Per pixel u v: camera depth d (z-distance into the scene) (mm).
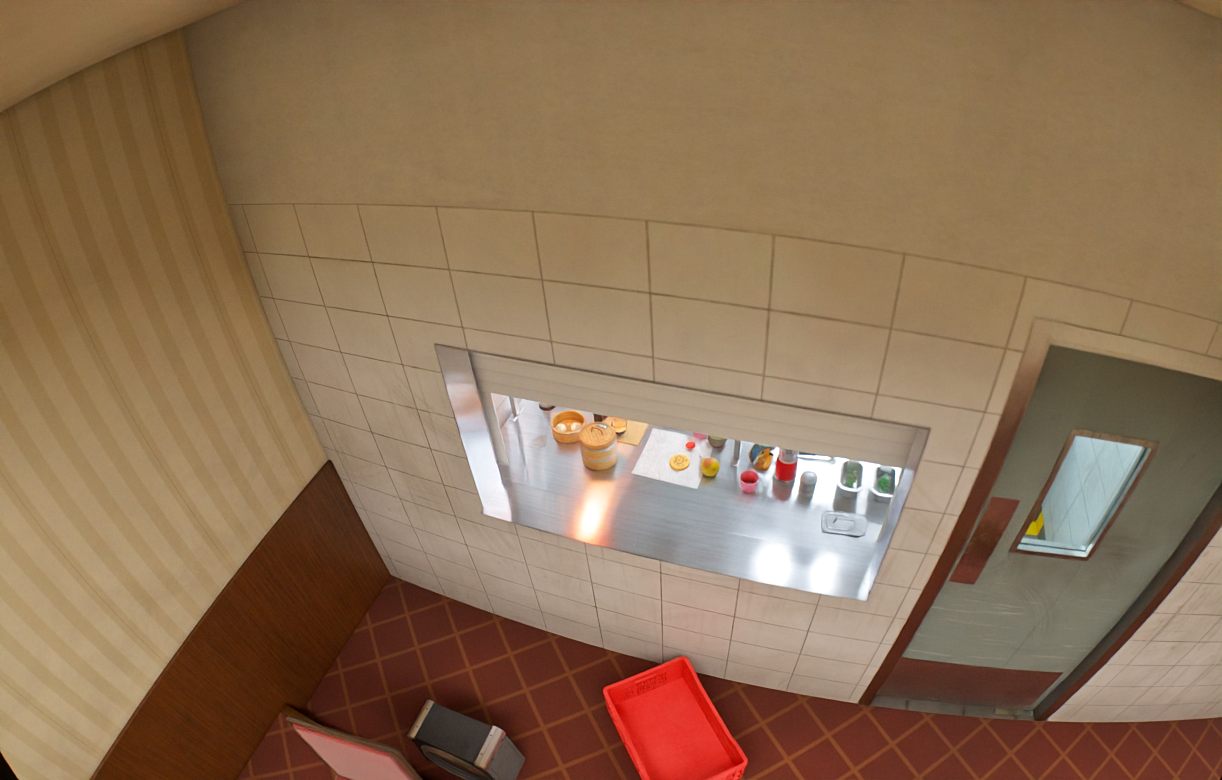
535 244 1640
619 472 2600
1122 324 1164
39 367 1314
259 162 1803
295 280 2079
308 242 1939
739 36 1155
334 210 1813
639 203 1469
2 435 1187
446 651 2908
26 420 1275
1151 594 1588
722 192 1381
